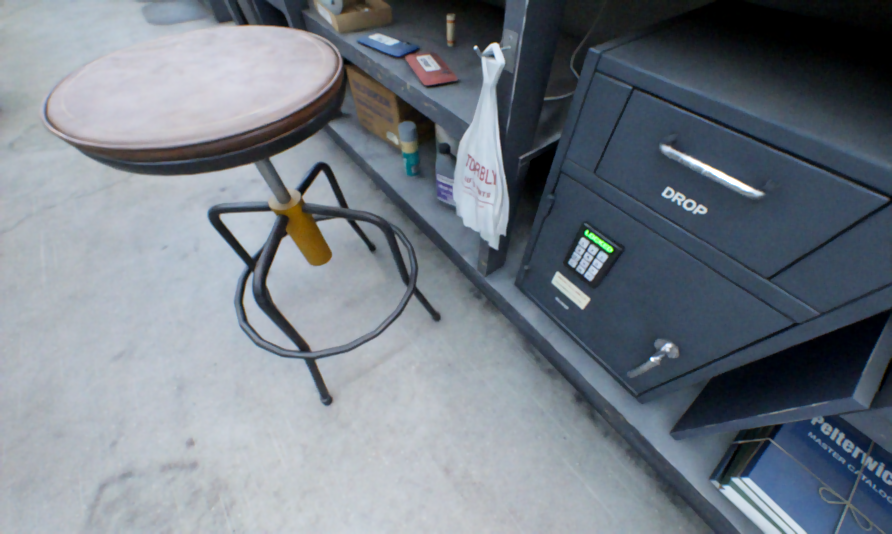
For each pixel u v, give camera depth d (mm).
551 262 728
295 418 794
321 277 1049
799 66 389
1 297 987
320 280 1042
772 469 572
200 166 327
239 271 1059
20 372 852
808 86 357
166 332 926
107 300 986
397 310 716
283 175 1361
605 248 562
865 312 332
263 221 1197
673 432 685
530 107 539
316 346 907
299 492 704
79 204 1238
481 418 800
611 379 769
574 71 844
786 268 370
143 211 1220
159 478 716
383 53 909
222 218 1204
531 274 824
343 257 1100
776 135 316
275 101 345
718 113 343
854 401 378
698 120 361
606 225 546
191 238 1142
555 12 435
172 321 947
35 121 1586
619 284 594
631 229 510
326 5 1055
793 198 330
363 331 936
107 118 320
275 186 535
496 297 946
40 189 1286
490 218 661
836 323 357
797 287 369
